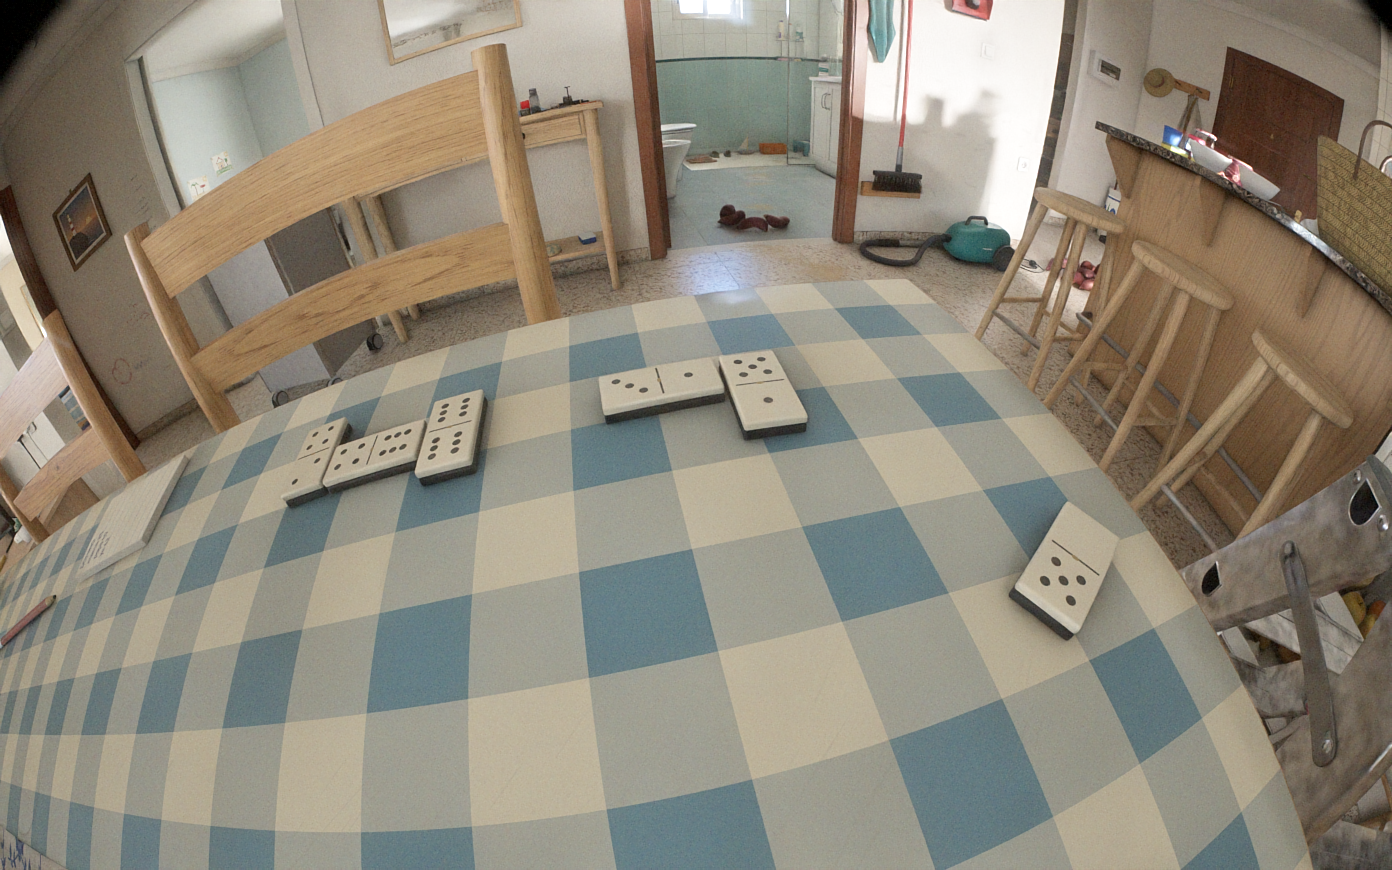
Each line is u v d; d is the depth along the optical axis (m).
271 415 0.228
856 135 1.794
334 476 0.173
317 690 0.124
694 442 0.182
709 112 3.749
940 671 0.124
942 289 1.920
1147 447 1.280
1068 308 1.895
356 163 0.256
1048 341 1.183
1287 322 0.674
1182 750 0.100
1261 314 0.754
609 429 0.189
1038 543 0.148
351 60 1.021
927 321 0.239
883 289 0.263
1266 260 0.666
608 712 0.122
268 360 0.333
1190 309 1.007
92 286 1.010
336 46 0.939
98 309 1.120
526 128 1.341
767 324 0.236
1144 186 0.973
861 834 0.101
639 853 0.101
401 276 0.334
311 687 0.125
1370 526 0.159
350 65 1.036
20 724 0.089
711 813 0.106
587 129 1.395
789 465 0.173
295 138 2.668
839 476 0.169
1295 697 0.423
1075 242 0.974
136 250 0.188
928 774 0.108
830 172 3.367
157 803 0.092
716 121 3.836
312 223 1.274
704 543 0.153
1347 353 0.504
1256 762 0.090
